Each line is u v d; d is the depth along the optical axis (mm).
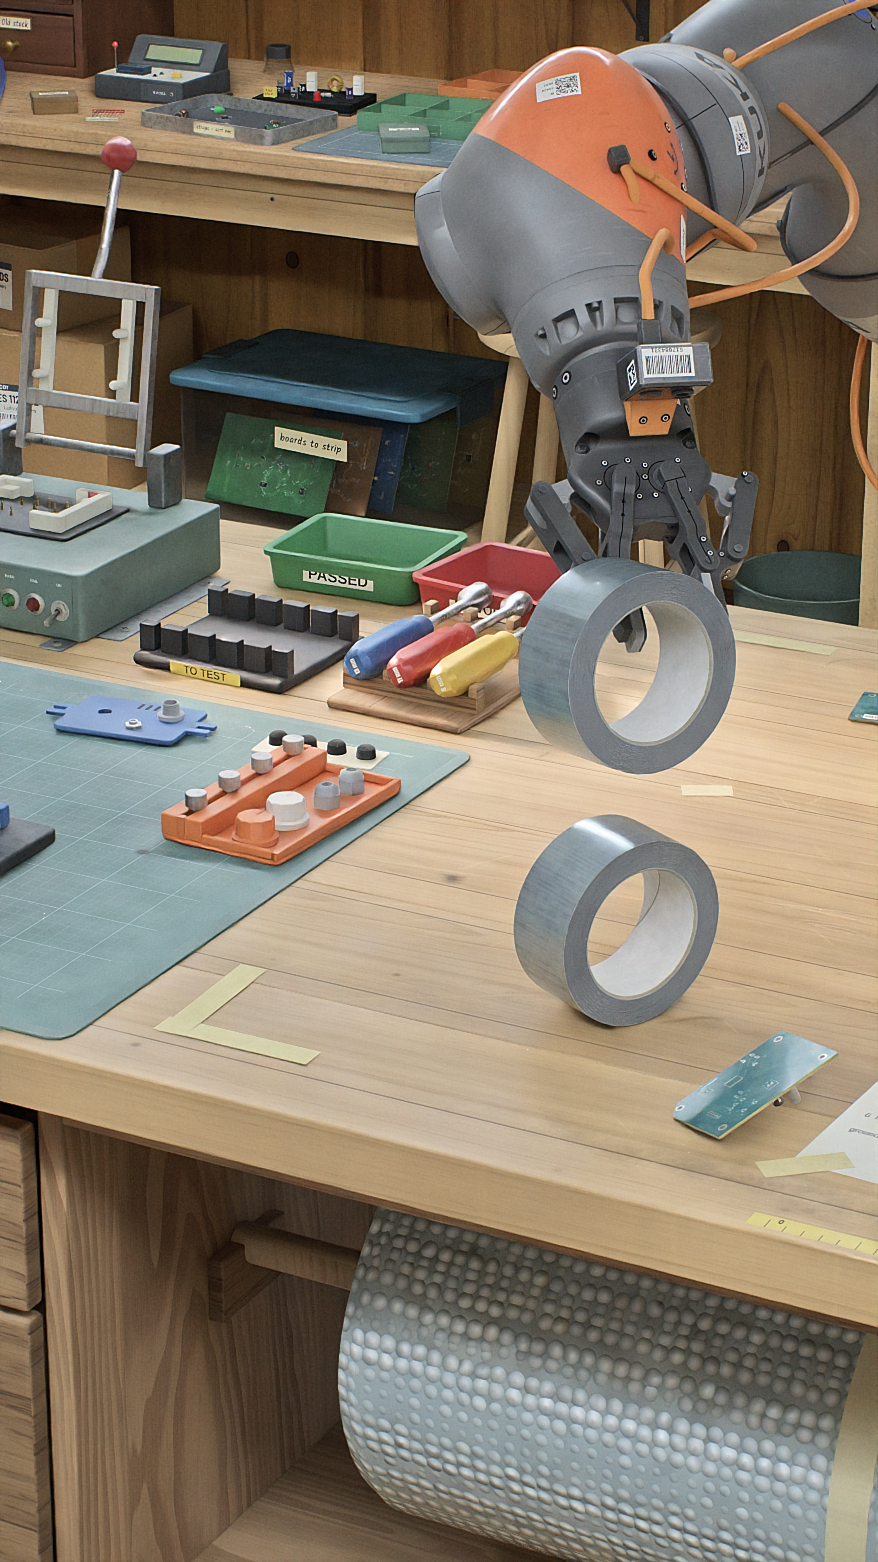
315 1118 1950
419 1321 2118
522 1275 2102
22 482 2807
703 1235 1851
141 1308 2227
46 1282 2150
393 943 2165
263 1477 2418
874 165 2465
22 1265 2129
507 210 2059
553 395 2047
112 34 5302
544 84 2077
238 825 2289
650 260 1981
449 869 2271
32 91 5038
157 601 2743
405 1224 2142
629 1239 1874
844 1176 1890
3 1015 2065
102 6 5266
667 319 2037
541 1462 2092
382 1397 2133
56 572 2650
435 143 4827
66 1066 2019
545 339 2045
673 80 2225
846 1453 1998
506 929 2185
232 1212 2312
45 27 5259
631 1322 2066
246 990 2102
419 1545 2363
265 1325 2381
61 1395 2175
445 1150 1916
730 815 2356
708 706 1963
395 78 5269
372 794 2356
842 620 4737
